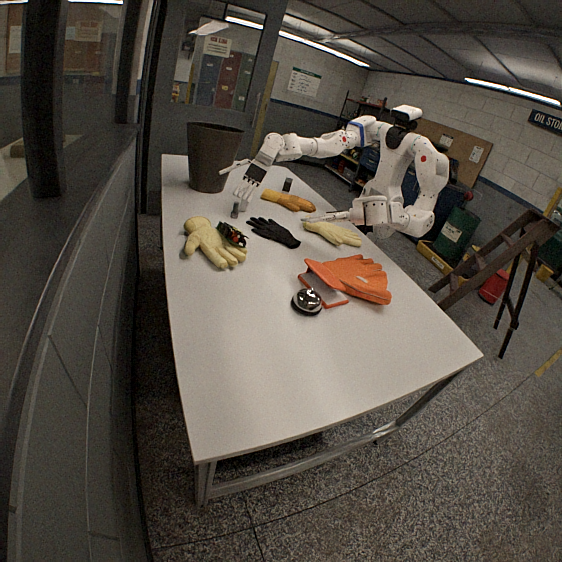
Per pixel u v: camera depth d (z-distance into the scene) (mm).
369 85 4694
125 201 1021
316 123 5083
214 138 1055
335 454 884
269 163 1060
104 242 663
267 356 580
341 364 611
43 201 370
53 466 230
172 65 1632
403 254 3063
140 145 1937
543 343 2318
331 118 5104
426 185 1073
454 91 3108
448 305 2015
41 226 317
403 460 1106
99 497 355
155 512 726
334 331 696
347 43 7242
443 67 6042
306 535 781
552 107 1980
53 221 334
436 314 884
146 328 1377
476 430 1306
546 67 3029
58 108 321
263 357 576
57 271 270
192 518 748
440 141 3442
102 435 475
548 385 1766
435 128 3487
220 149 1093
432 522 861
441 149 3403
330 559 715
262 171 1050
